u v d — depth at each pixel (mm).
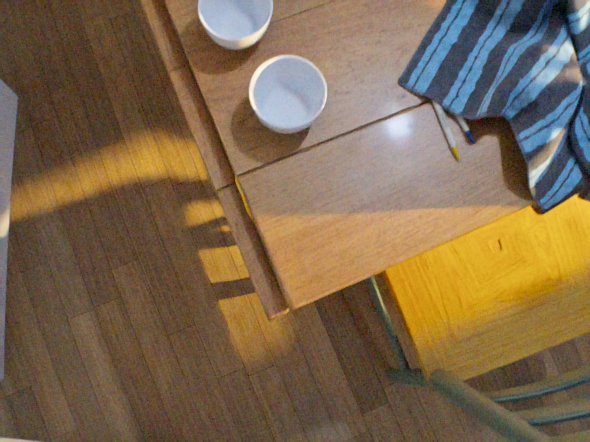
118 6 1556
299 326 1434
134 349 1404
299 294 701
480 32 765
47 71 1514
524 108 698
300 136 735
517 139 703
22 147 1476
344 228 718
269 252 709
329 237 715
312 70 693
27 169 1466
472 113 730
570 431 1421
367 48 760
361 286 1458
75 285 1423
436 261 1023
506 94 689
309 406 1402
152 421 1377
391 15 770
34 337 1396
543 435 618
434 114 749
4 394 1368
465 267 1025
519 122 707
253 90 690
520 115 705
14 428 1355
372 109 746
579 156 730
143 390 1389
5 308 1404
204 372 1404
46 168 1469
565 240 1039
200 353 1411
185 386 1396
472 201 732
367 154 735
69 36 1534
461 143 744
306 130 737
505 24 755
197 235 1460
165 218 1463
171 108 1513
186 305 1429
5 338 1391
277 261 707
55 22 1540
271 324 1432
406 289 1010
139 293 1428
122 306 1420
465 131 741
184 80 771
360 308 1449
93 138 1489
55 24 1539
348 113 743
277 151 730
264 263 734
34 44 1526
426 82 748
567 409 708
